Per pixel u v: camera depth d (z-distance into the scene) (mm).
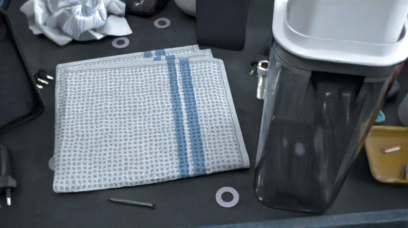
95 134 498
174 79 557
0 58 459
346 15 269
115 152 482
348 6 265
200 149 485
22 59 465
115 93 540
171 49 604
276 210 448
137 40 624
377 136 500
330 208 450
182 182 469
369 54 283
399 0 257
